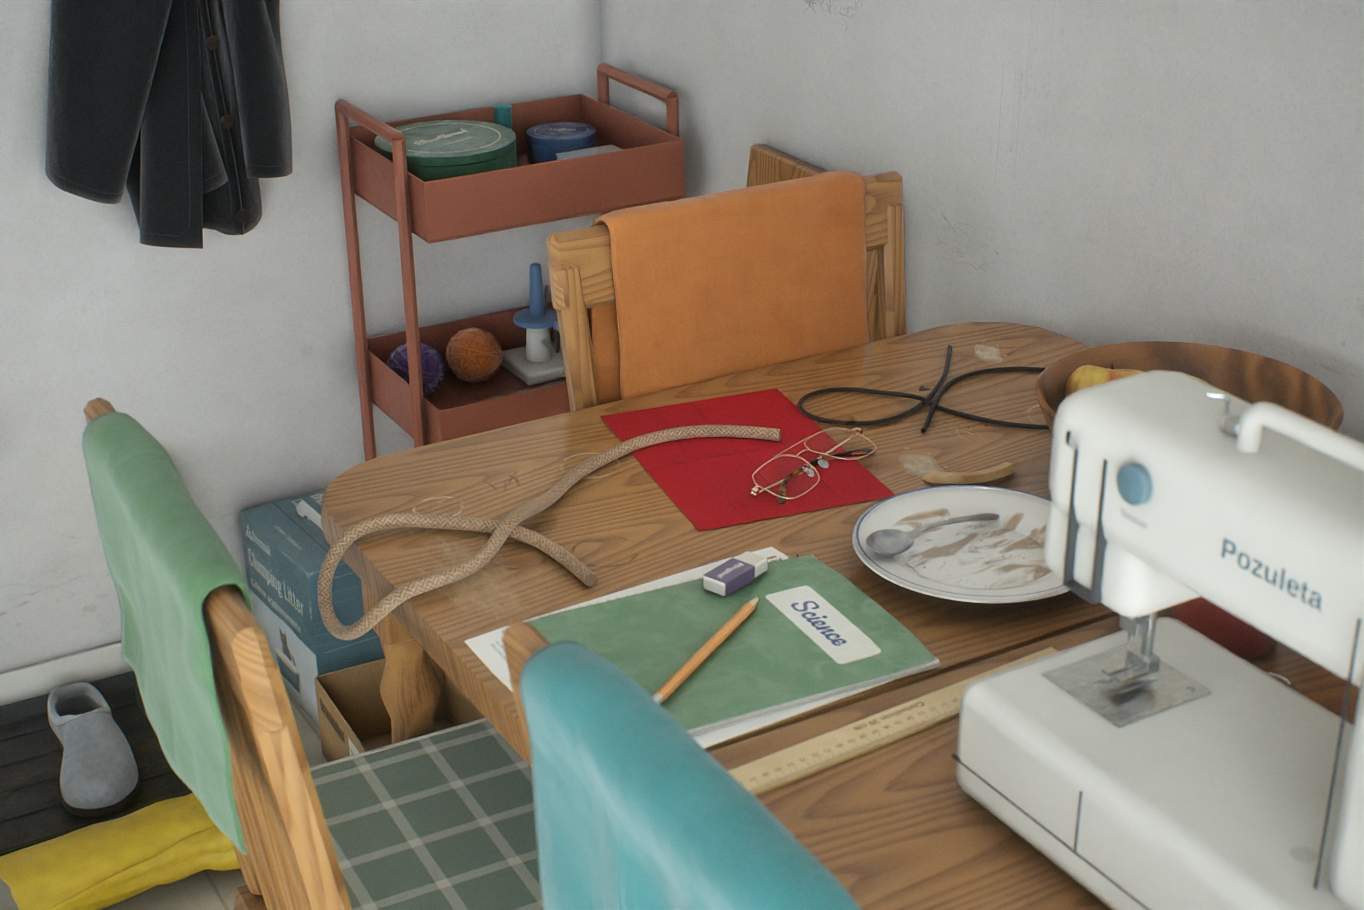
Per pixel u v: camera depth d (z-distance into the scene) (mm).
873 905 1106
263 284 2642
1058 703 1145
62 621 2674
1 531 2580
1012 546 1499
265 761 1134
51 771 2554
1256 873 994
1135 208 1866
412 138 2551
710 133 2552
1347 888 963
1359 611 921
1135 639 1214
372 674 2587
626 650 1355
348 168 2559
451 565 1493
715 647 1351
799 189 1846
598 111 2722
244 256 2613
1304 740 1107
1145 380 1103
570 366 1777
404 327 2779
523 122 2729
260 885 1507
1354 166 1620
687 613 1403
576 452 1685
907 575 1436
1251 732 1115
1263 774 1076
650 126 2596
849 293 1916
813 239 1876
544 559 1501
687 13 2536
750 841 882
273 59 2371
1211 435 1032
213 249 2587
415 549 1518
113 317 2550
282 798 1148
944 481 1604
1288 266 1710
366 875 1478
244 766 1309
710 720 1271
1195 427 1041
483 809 1556
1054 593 1400
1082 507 1089
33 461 2567
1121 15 1824
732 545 1520
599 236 1760
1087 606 1425
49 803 2480
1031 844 1142
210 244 2582
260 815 1330
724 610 1407
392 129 2382
